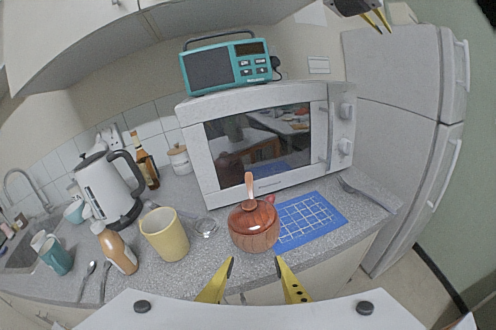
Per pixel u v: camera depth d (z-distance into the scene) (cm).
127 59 51.7
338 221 31.7
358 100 66.7
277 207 40.2
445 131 25.1
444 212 52.0
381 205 30.6
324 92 32.2
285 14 40.3
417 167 43.0
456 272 33.7
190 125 32.0
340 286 59.5
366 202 33.6
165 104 65.2
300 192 43.2
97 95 55.9
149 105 63.9
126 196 47.1
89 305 26.0
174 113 67.9
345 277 53.7
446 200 50.1
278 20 46.9
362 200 34.6
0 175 52.6
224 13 37.6
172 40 51.8
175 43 52.8
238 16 41.4
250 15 41.2
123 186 46.8
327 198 38.7
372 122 63.0
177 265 32.4
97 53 35.8
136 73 55.9
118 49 41.2
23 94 25.4
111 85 55.6
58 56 23.2
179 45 53.6
